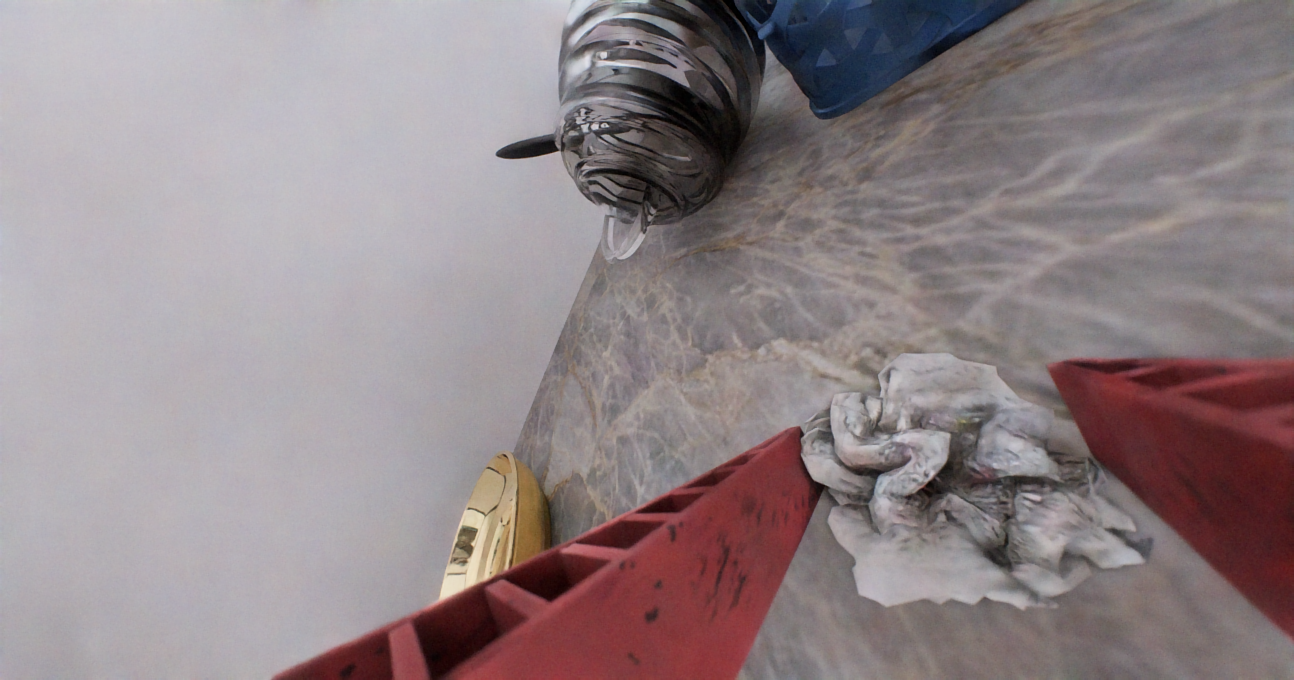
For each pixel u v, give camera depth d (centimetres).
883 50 12.1
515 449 34.6
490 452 33.6
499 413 33.8
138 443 19.6
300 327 24.1
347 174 24.7
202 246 20.5
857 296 10.2
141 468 19.7
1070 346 5.9
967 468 5.5
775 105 18.3
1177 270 5.1
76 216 17.1
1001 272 7.3
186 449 21.0
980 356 7.1
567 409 26.6
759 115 19.4
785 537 5.7
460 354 31.1
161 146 18.8
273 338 23.2
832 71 12.0
